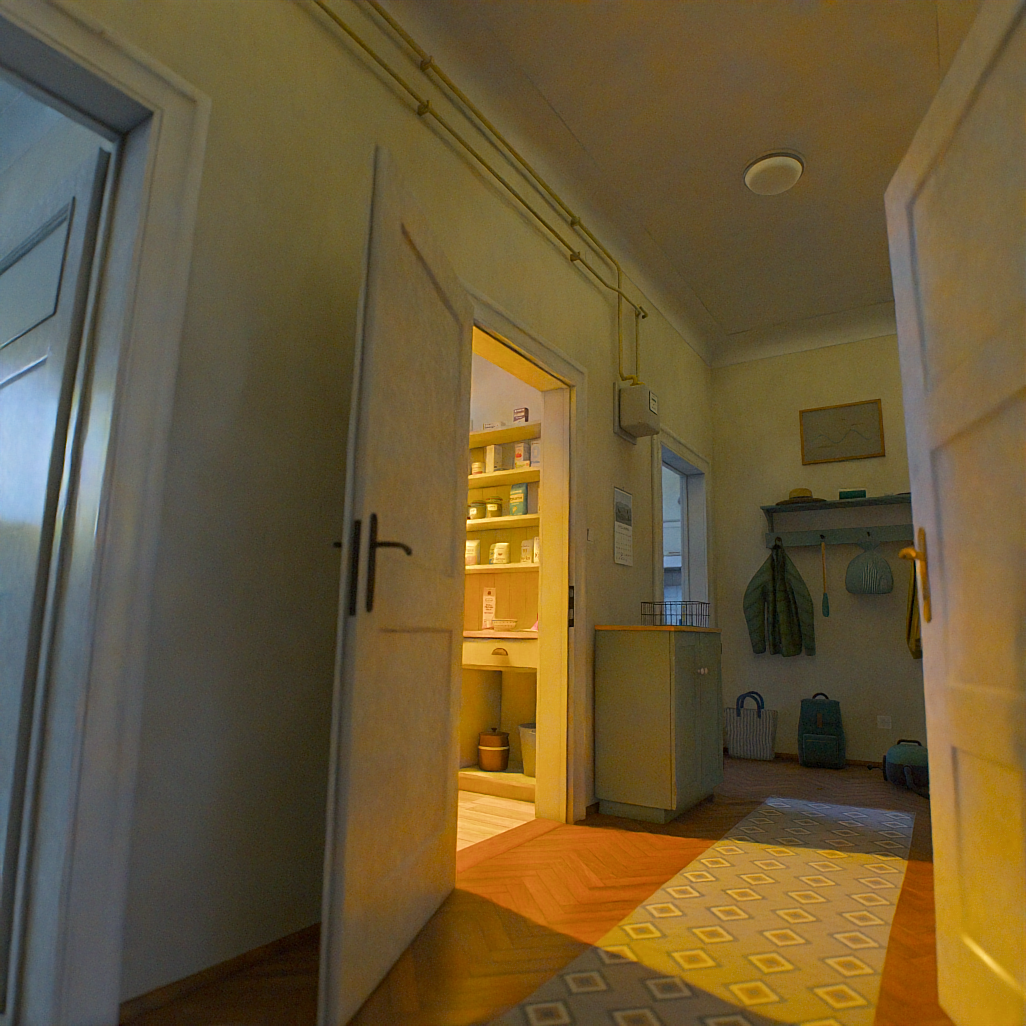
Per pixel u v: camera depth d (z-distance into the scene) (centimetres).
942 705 152.0
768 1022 144.3
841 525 480.4
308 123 203.6
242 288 180.2
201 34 173.6
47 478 156.2
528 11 253.0
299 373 194.8
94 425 150.5
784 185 338.3
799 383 511.1
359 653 151.5
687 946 181.6
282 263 192.1
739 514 521.6
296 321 195.1
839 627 471.2
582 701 319.9
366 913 152.4
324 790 191.3
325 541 198.6
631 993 156.7
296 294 195.7
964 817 143.4
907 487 460.6
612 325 388.4
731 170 340.0
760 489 515.6
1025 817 119.2
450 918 199.1
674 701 310.4
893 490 465.1
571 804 304.5
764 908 208.1
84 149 272.0
